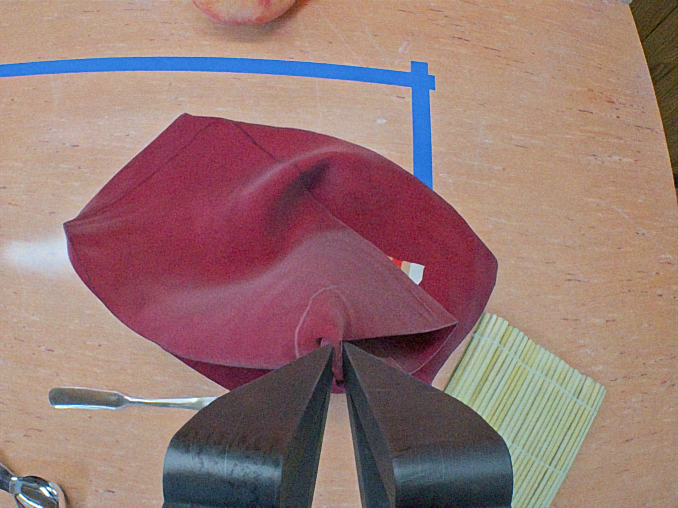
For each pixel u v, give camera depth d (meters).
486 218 0.328
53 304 0.297
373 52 0.354
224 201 0.302
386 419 0.081
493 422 0.288
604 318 0.317
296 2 0.362
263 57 0.348
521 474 0.281
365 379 0.104
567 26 0.377
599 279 0.323
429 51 0.358
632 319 0.318
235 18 0.319
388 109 0.343
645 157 0.351
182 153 0.320
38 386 0.283
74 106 0.331
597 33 0.379
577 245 0.328
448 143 0.340
